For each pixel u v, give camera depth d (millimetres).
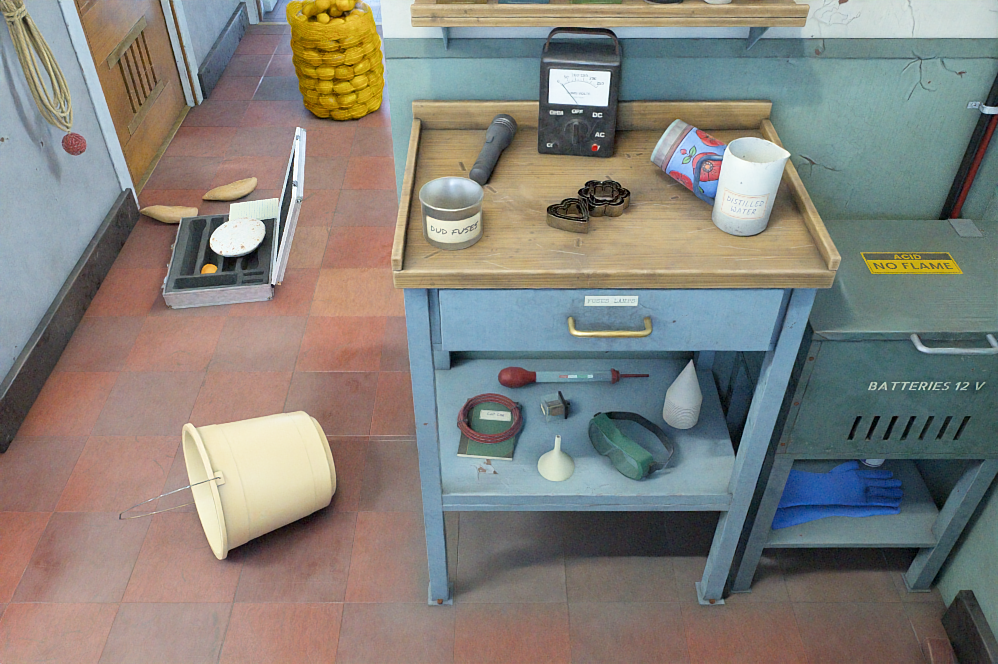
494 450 1622
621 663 1642
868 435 1456
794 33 1373
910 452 1470
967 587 1656
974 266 1407
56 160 2325
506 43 1379
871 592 1759
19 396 2100
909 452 1470
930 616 1718
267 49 3849
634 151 1411
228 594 1755
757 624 1705
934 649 1634
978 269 1401
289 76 3635
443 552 1627
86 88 2495
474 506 1536
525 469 1596
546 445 1641
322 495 1806
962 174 1522
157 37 3124
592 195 1272
